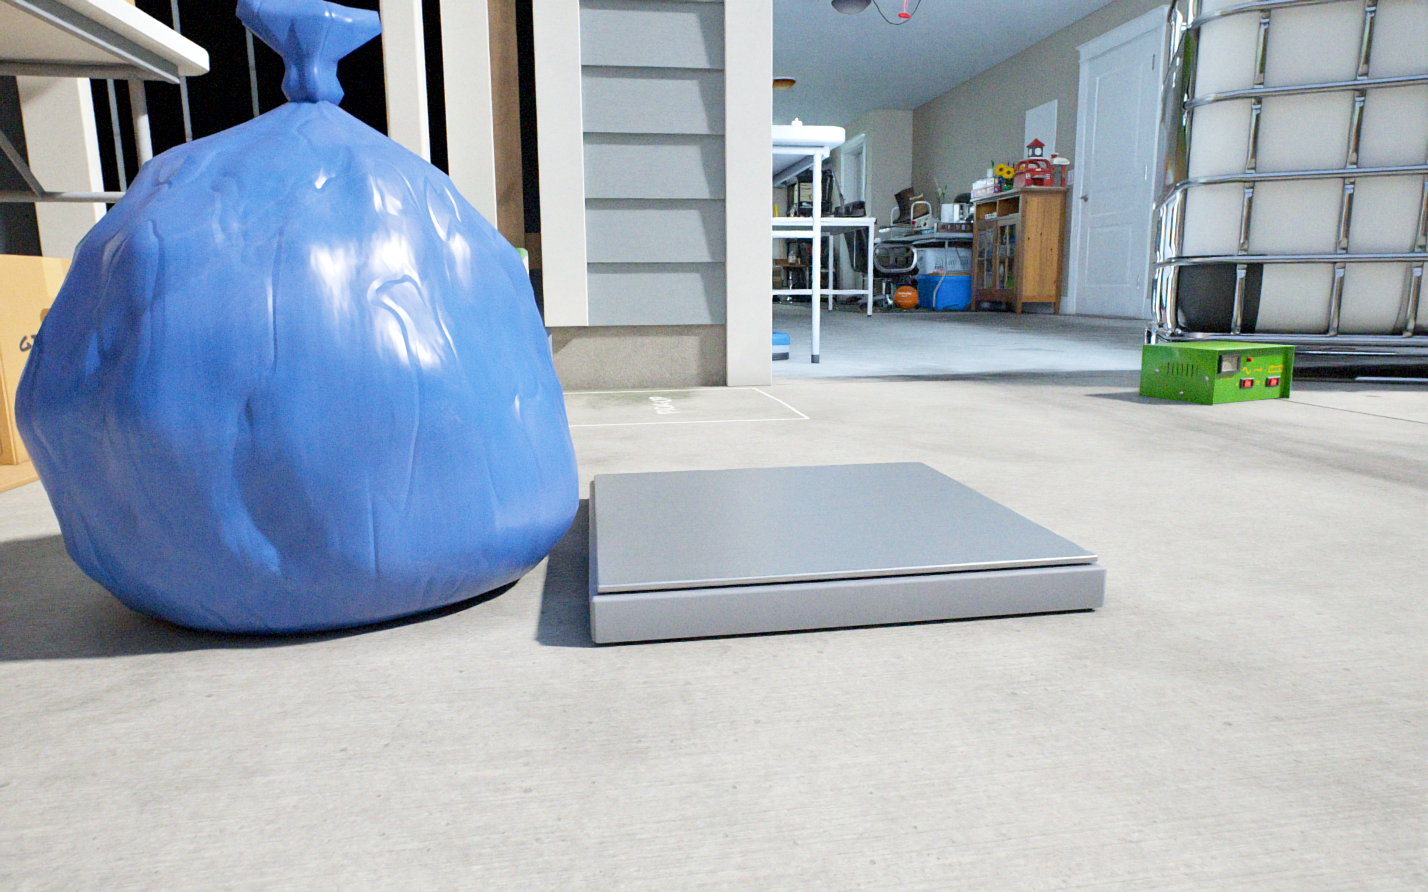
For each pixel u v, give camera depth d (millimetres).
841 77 8918
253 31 672
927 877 371
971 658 590
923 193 10372
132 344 536
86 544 597
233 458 554
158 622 660
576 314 2099
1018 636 627
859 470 983
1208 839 395
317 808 422
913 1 6518
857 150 11429
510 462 651
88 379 547
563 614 675
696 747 478
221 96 1917
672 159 2090
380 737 489
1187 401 1859
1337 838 396
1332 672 564
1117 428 1526
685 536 729
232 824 410
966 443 1390
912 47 7792
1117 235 6583
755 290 2159
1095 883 367
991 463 1234
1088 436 1447
